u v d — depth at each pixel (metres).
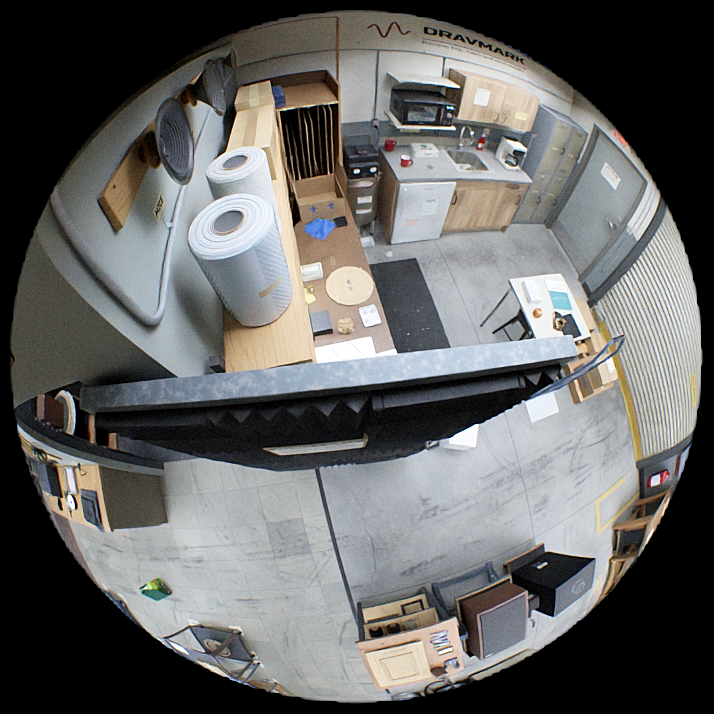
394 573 2.088
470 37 1.155
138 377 0.565
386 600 1.989
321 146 2.187
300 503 2.301
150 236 0.537
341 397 0.542
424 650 1.158
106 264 0.369
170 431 0.557
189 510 2.218
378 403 0.538
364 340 1.754
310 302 1.920
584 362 2.453
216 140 1.121
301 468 2.091
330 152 2.067
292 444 0.848
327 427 0.710
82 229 0.284
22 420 0.652
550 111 1.866
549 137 2.107
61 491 1.310
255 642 1.734
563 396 2.645
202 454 0.966
